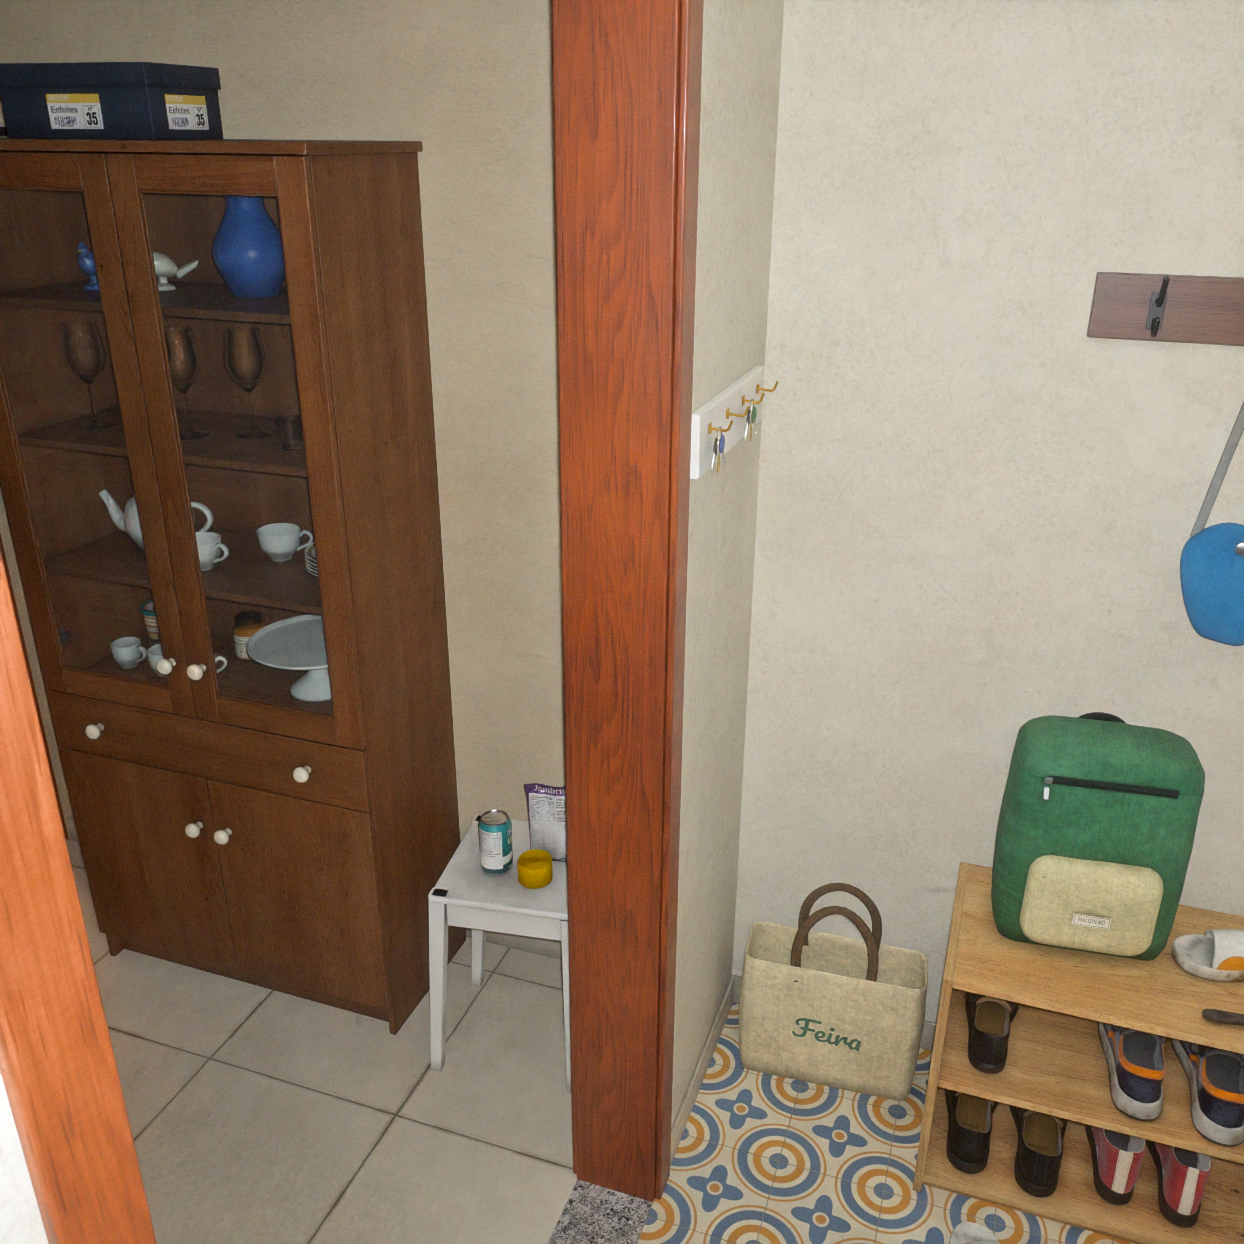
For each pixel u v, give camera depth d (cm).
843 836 233.7
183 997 259.4
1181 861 188.4
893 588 210.2
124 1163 66.3
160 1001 258.1
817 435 204.2
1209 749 201.9
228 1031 249.7
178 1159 218.6
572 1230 205.0
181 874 250.1
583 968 194.3
